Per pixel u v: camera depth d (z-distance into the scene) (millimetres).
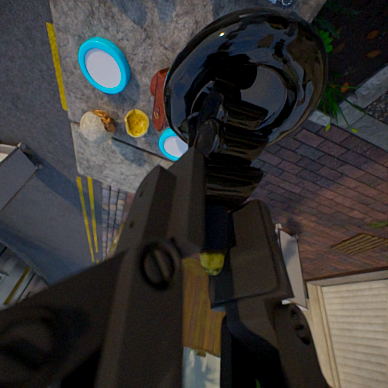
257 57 98
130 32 350
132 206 66
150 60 380
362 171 1613
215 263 74
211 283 81
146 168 646
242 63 100
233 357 64
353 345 3163
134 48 369
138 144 567
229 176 79
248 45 93
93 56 380
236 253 79
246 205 89
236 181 79
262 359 62
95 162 679
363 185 1725
